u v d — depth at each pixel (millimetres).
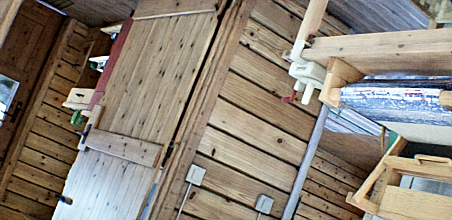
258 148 3082
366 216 6214
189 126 2862
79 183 3455
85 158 3524
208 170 2918
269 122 3106
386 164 1795
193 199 2881
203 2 3145
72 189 3495
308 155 3210
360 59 1654
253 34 3021
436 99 1377
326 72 1850
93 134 3516
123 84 3528
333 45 1766
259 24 3038
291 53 1877
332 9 3192
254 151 3050
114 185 3129
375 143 5858
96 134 3484
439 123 1509
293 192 3168
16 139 5346
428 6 2125
